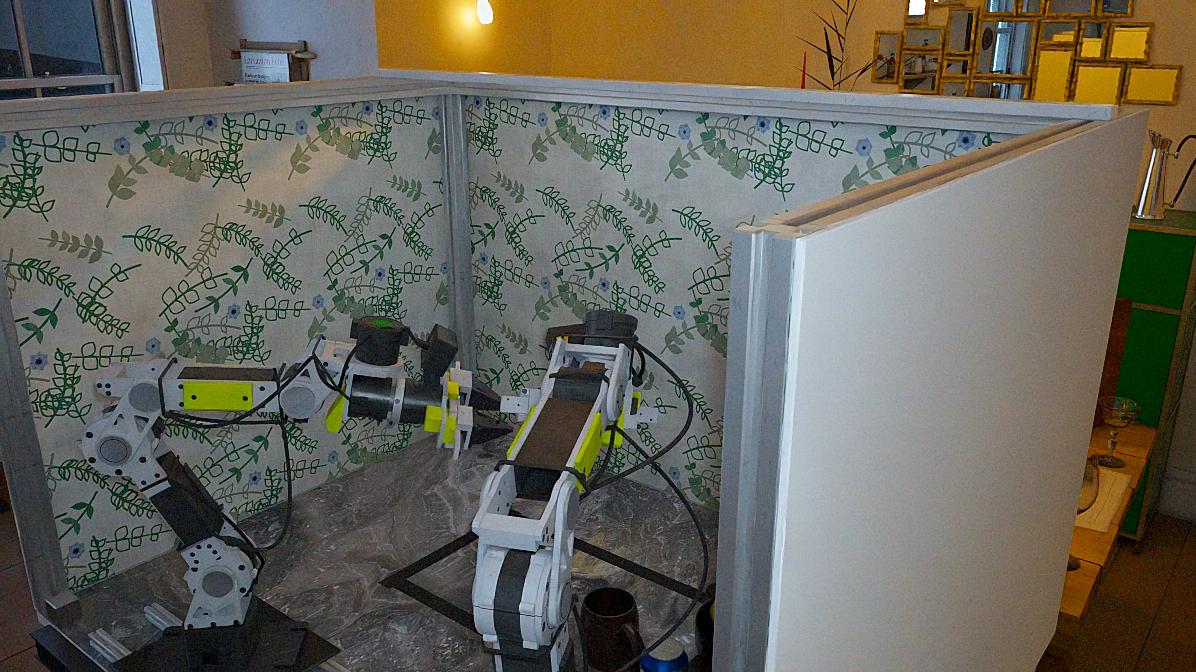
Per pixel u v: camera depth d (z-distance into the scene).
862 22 3.740
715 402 1.765
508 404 1.205
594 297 1.887
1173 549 3.264
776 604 0.589
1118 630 2.837
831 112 1.444
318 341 1.252
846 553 0.664
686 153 1.670
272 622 1.435
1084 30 3.261
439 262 2.061
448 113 1.957
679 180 1.693
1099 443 2.296
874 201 0.621
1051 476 1.193
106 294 1.514
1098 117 1.080
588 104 1.777
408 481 1.945
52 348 1.466
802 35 3.905
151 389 1.194
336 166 1.805
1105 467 2.175
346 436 1.955
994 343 0.858
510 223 1.980
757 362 0.564
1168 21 3.122
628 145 1.743
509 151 1.931
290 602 1.546
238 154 1.643
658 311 1.795
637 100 1.658
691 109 1.595
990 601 1.061
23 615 2.912
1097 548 1.847
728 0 4.069
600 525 1.778
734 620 0.616
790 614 0.606
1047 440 1.129
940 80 3.595
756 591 0.597
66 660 1.413
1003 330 0.873
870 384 0.635
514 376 2.089
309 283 1.810
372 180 1.877
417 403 1.271
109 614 1.516
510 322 2.054
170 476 1.244
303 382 1.227
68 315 1.474
